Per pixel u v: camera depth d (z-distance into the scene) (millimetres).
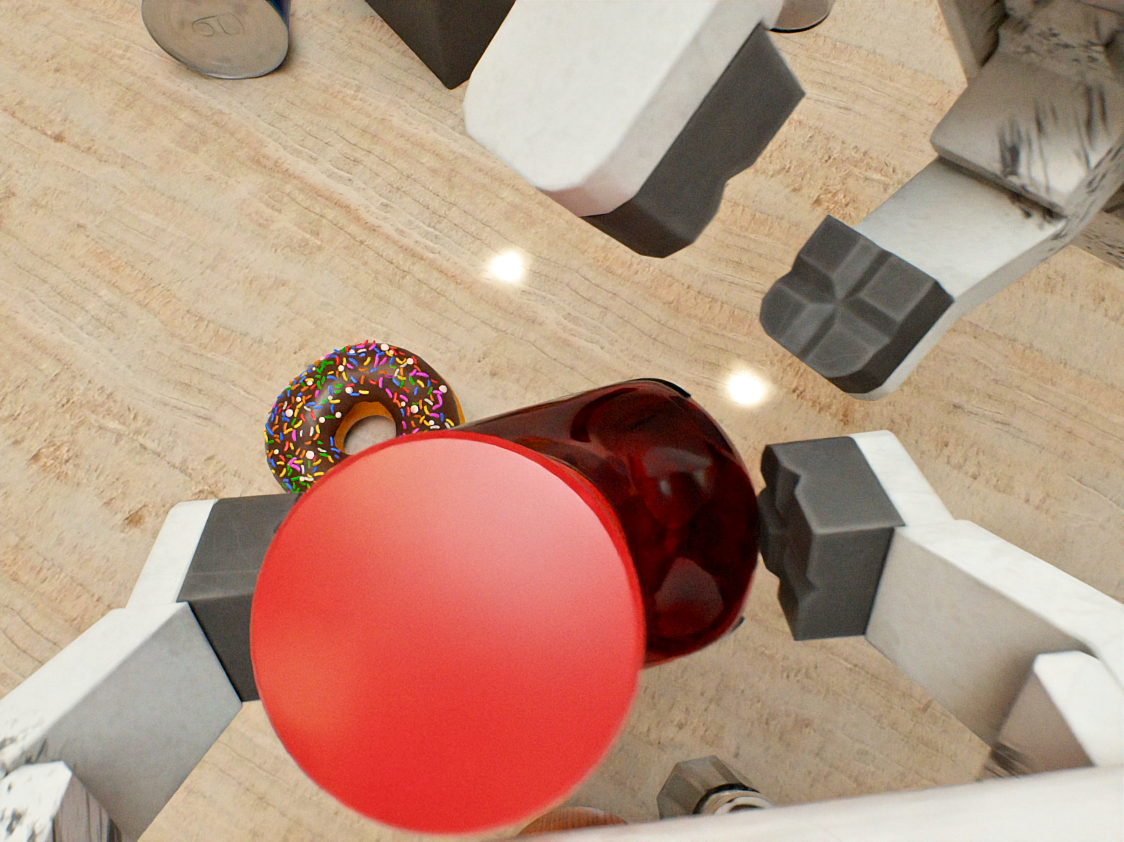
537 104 57
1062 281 477
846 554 81
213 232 485
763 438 443
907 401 451
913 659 84
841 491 83
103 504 429
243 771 386
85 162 502
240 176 499
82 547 421
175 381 453
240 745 389
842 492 83
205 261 478
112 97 519
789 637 408
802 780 386
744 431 445
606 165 53
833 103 520
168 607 76
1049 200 100
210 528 85
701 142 57
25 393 450
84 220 488
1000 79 105
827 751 390
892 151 508
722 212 492
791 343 105
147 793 77
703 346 462
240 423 445
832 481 85
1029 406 451
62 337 461
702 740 392
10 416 445
